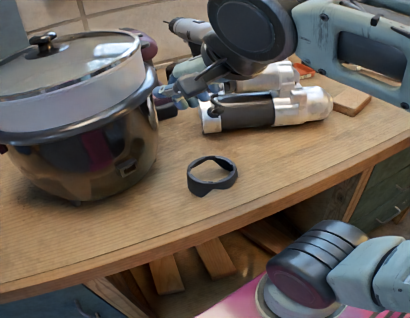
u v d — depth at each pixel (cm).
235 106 61.8
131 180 51.8
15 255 45.7
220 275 105.6
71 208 53.9
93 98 38.3
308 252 42.4
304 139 63.5
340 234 43.6
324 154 59.3
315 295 39.3
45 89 34.2
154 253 47.4
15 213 53.6
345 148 60.1
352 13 15.4
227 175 57.4
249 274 108.0
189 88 24.5
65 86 35.0
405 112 68.3
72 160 42.4
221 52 27.2
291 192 52.6
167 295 103.7
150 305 100.5
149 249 46.1
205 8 90.2
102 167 45.2
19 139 37.7
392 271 29.4
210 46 27.6
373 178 77.0
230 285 105.1
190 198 53.8
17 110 35.7
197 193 53.3
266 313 53.7
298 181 54.6
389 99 17.8
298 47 20.3
